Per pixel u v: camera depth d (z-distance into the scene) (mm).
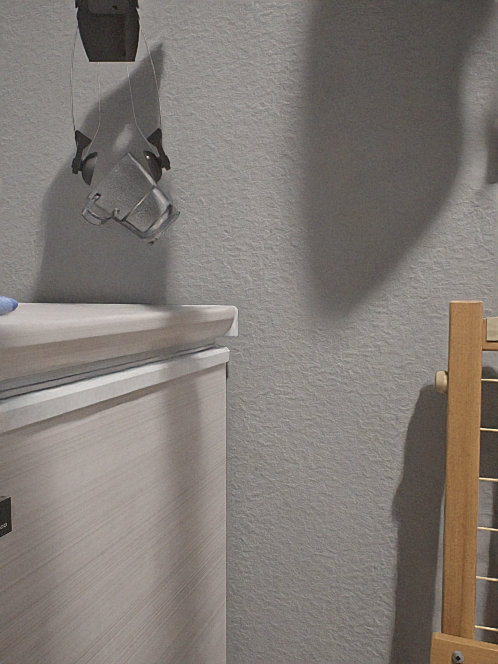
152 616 560
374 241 685
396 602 706
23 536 388
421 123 657
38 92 837
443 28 642
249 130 729
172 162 770
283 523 751
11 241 873
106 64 795
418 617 698
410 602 700
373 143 678
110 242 812
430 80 651
